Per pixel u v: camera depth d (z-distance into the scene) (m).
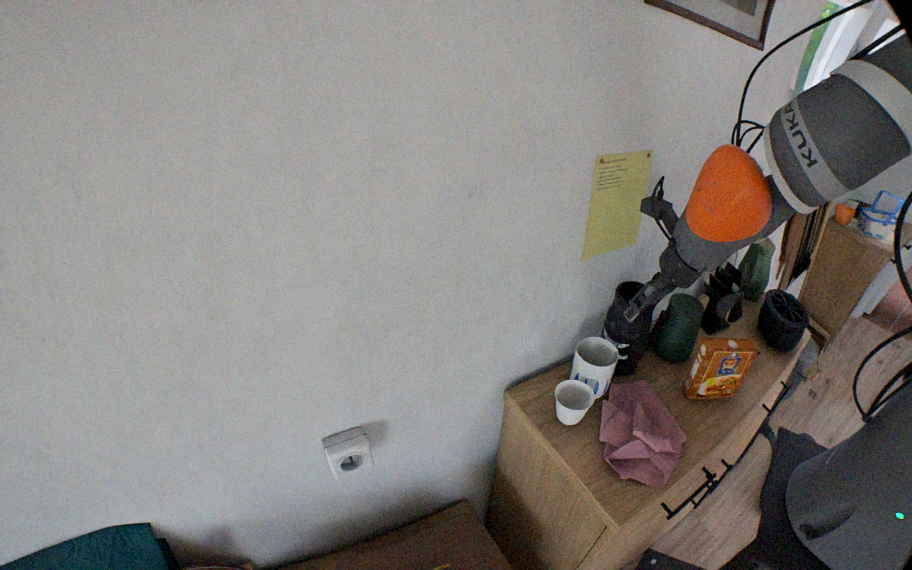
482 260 0.654
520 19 0.474
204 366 0.530
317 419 0.671
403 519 0.965
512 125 0.555
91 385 0.451
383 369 0.678
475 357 0.762
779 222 0.516
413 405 0.755
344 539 0.907
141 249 0.416
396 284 0.606
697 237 0.575
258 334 0.546
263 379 0.585
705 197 0.535
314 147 0.458
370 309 0.608
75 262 0.373
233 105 0.392
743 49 0.684
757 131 0.861
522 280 0.716
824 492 0.458
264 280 0.512
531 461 0.808
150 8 0.284
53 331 0.388
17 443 0.417
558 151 0.611
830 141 0.307
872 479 0.400
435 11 0.429
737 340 0.716
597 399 0.795
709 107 0.720
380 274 0.585
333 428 0.697
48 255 0.347
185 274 0.459
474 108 0.518
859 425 1.435
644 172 0.719
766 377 0.792
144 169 0.376
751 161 0.468
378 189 0.520
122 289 0.424
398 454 0.813
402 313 0.637
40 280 0.352
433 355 0.712
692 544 1.194
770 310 0.846
